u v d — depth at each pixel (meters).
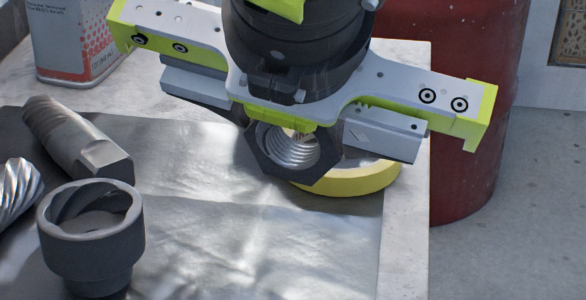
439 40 1.736
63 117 0.630
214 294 0.520
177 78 0.418
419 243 0.569
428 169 0.648
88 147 0.597
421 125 0.383
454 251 1.947
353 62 0.348
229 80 0.381
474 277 1.871
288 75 0.340
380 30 1.740
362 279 0.536
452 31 1.728
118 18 0.395
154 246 0.561
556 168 2.250
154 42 0.405
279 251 0.558
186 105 0.728
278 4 0.282
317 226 0.582
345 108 0.387
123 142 0.673
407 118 0.384
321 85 0.350
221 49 0.388
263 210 0.593
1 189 0.552
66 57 0.737
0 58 0.791
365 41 0.346
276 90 0.340
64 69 0.745
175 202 0.602
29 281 0.531
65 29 0.721
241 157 0.656
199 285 0.526
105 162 0.584
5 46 0.799
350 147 0.424
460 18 1.707
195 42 0.391
